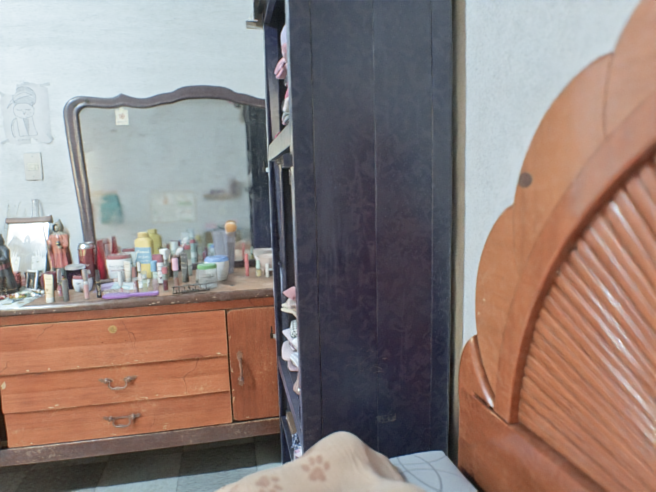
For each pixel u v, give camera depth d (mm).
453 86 1003
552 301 674
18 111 1762
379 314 965
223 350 1550
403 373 996
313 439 968
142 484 1607
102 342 1464
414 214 954
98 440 1491
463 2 936
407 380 1000
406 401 1007
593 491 588
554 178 638
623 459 552
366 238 937
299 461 736
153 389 1516
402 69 909
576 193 588
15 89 1751
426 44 913
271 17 1306
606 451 581
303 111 876
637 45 487
